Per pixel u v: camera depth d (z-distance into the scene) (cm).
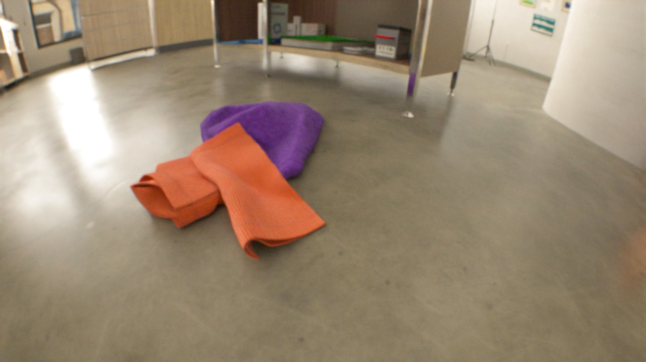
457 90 105.5
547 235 28.2
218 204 30.6
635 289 18.5
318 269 23.7
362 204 32.6
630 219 31.1
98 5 153.7
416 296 21.5
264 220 26.0
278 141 41.5
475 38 487.4
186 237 25.4
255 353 16.3
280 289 21.5
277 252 25.1
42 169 33.4
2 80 151.0
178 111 60.0
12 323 11.6
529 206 33.8
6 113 73.3
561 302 19.3
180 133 48.1
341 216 30.4
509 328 17.9
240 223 23.3
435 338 17.8
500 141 56.4
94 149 41.1
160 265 21.8
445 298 21.2
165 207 27.0
